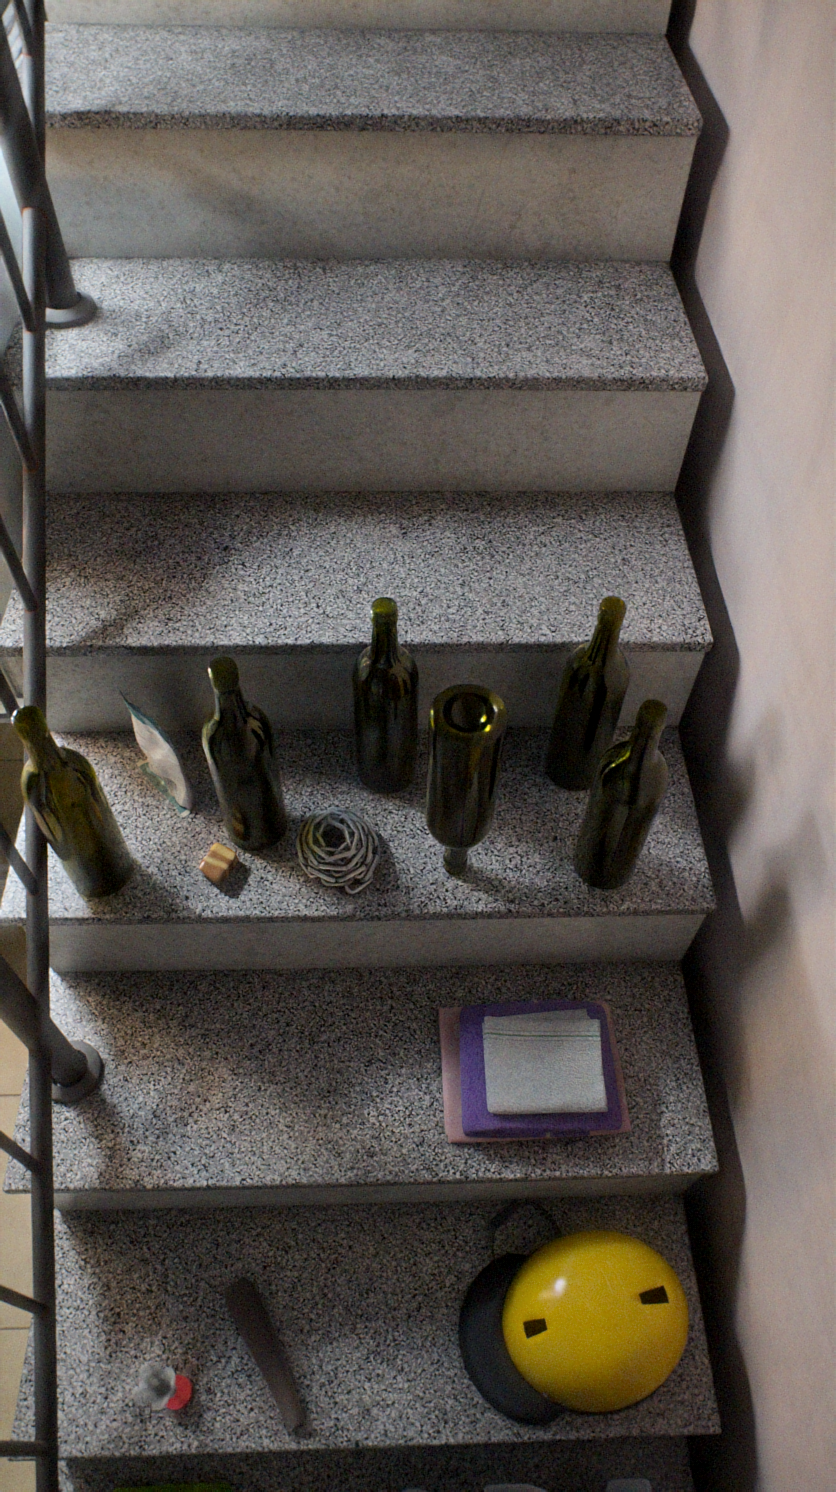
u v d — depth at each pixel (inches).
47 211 43.60
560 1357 43.60
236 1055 48.24
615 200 49.63
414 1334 47.56
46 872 43.24
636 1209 51.20
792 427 40.21
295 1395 45.45
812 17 37.71
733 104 46.38
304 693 48.83
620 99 47.26
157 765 46.56
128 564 47.82
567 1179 45.68
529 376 45.76
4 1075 75.33
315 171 48.00
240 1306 47.90
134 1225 50.04
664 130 46.52
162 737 43.18
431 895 45.75
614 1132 46.33
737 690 47.14
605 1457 50.64
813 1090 38.83
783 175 40.67
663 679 48.92
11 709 40.44
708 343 50.59
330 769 49.74
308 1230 50.17
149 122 45.45
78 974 50.44
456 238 50.92
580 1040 46.67
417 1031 49.23
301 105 45.87
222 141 46.74
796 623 40.13
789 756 41.01
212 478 50.42
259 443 48.81
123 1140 45.71
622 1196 51.56
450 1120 46.27
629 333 48.08
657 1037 49.38
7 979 37.92
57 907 44.82
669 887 46.34
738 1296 47.51
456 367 45.96
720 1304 50.18
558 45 51.07
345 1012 49.70
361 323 47.93
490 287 50.21
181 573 47.56
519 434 48.93
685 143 47.54
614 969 51.47
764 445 43.26
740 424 46.18
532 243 51.27
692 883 46.49
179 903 45.13
